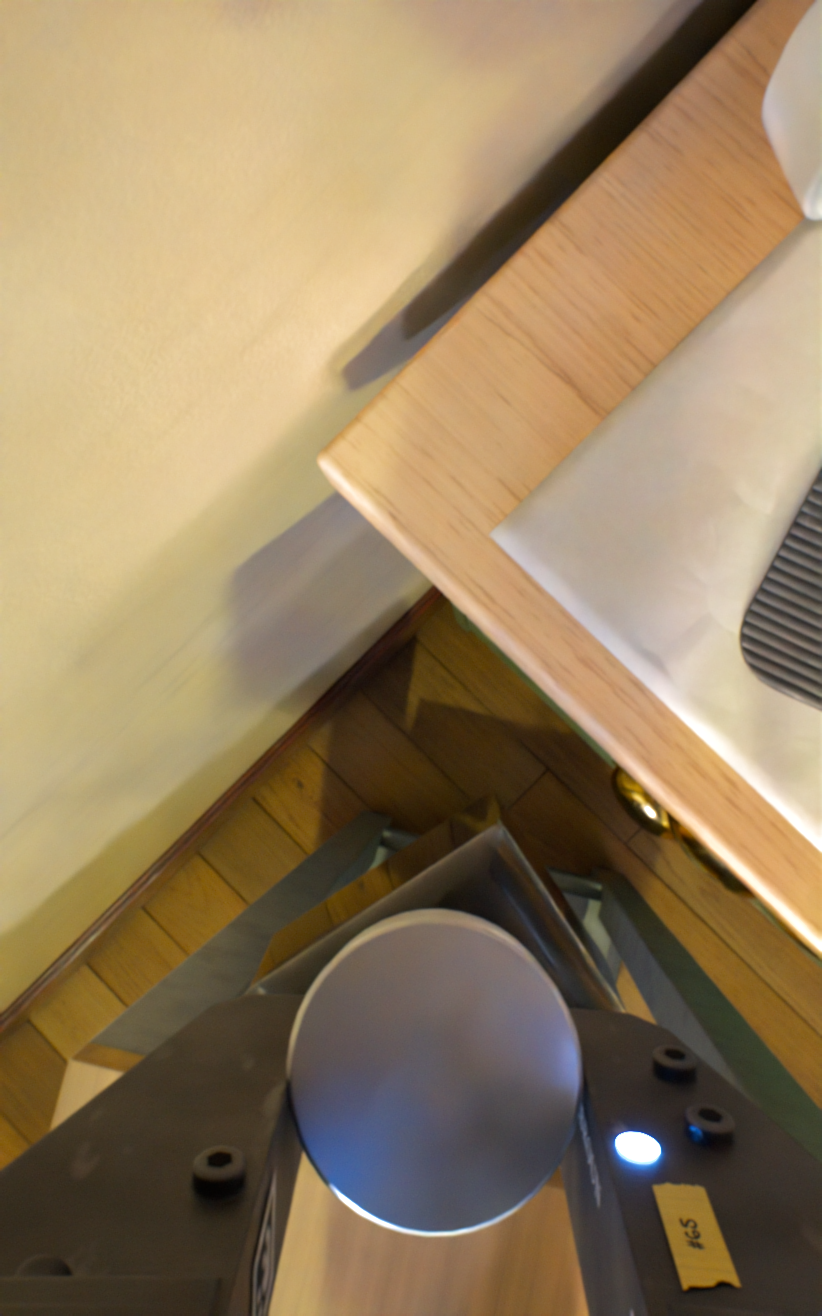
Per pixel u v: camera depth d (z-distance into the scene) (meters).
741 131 0.394
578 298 0.395
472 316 0.397
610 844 1.267
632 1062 0.159
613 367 0.393
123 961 1.298
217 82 0.236
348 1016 0.150
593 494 0.390
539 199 0.456
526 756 1.278
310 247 0.326
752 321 0.390
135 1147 0.134
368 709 1.294
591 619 0.388
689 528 0.387
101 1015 1.295
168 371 0.317
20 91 0.197
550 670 0.388
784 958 1.246
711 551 0.386
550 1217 0.367
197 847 1.264
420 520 0.394
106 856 0.899
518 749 1.279
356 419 0.399
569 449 0.392
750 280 0.391
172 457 0.367
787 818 0.379
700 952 1.253
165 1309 0.100
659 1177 0.132
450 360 0.397
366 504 0.397
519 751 1.279
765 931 1.249
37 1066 1.297
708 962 1.252
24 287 0.238
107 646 0.471
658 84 0.464
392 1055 0.149
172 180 0.249
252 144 0.263
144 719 0.627
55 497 0.324
